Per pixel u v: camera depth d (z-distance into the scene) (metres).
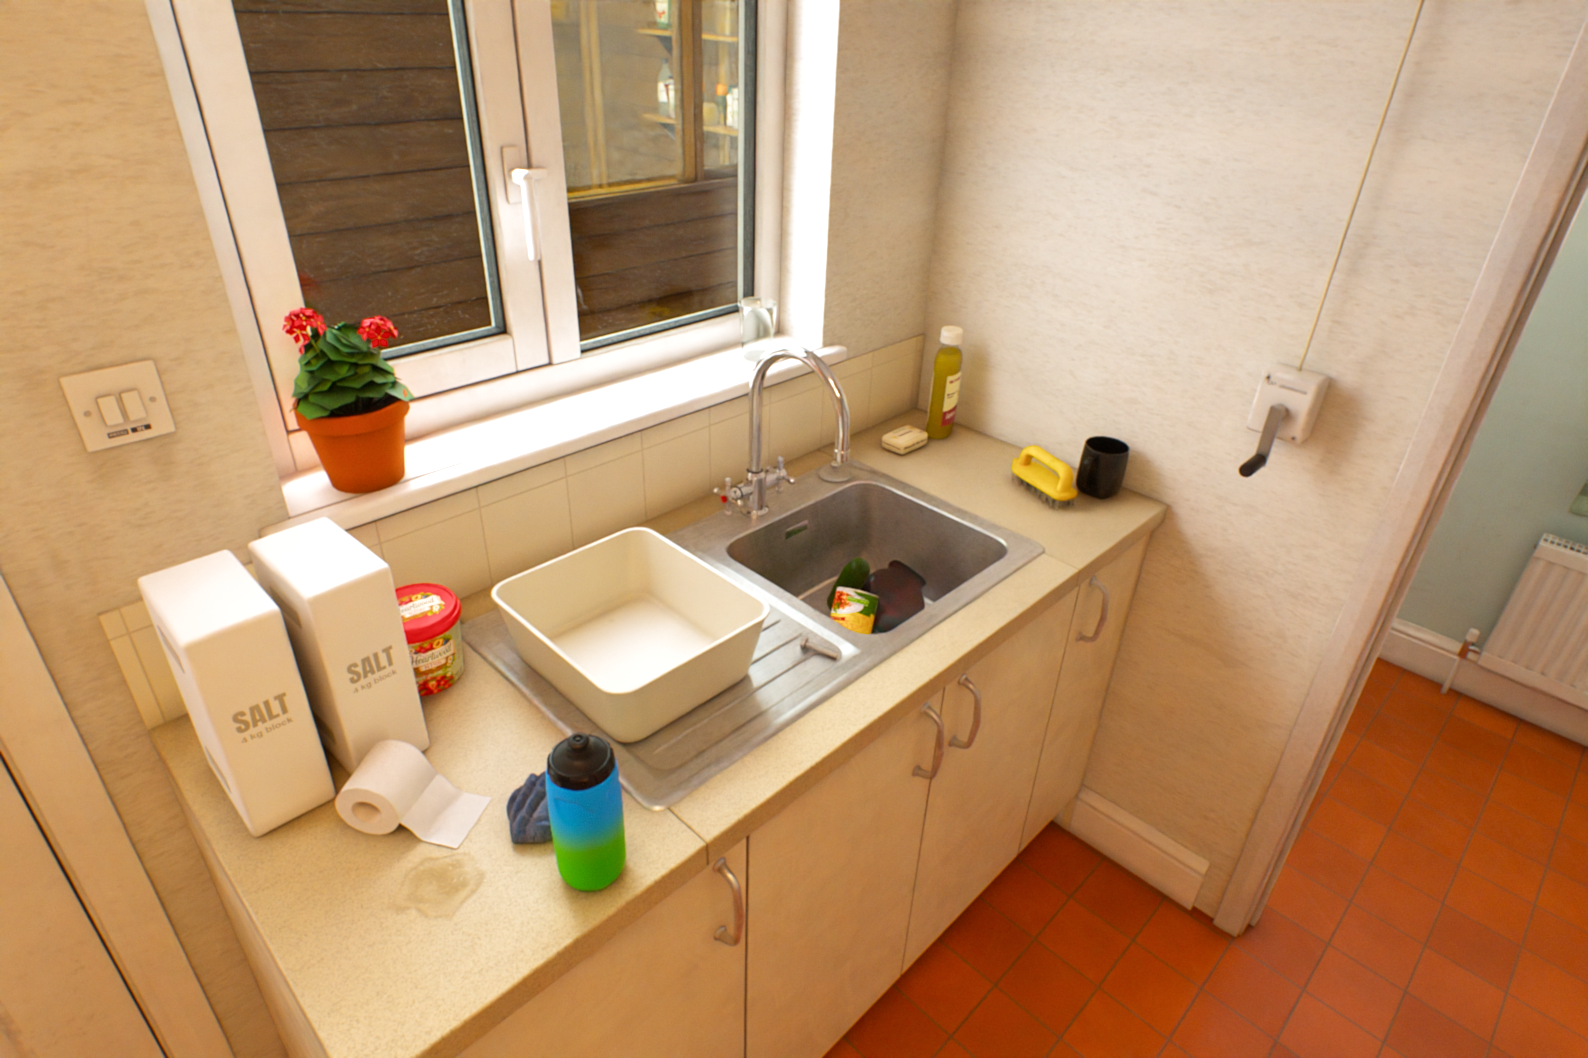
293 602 0.968
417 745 1.105
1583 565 2.326
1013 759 1.710
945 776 1.497
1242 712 1.784
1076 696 1.842
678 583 1.354
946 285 1.937
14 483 0.948
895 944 1.629
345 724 1.018
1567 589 2.368
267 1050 1.466
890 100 1.670
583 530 1.520
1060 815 2.201
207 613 0.903
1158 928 1.976
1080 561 1.551
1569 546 2.356
